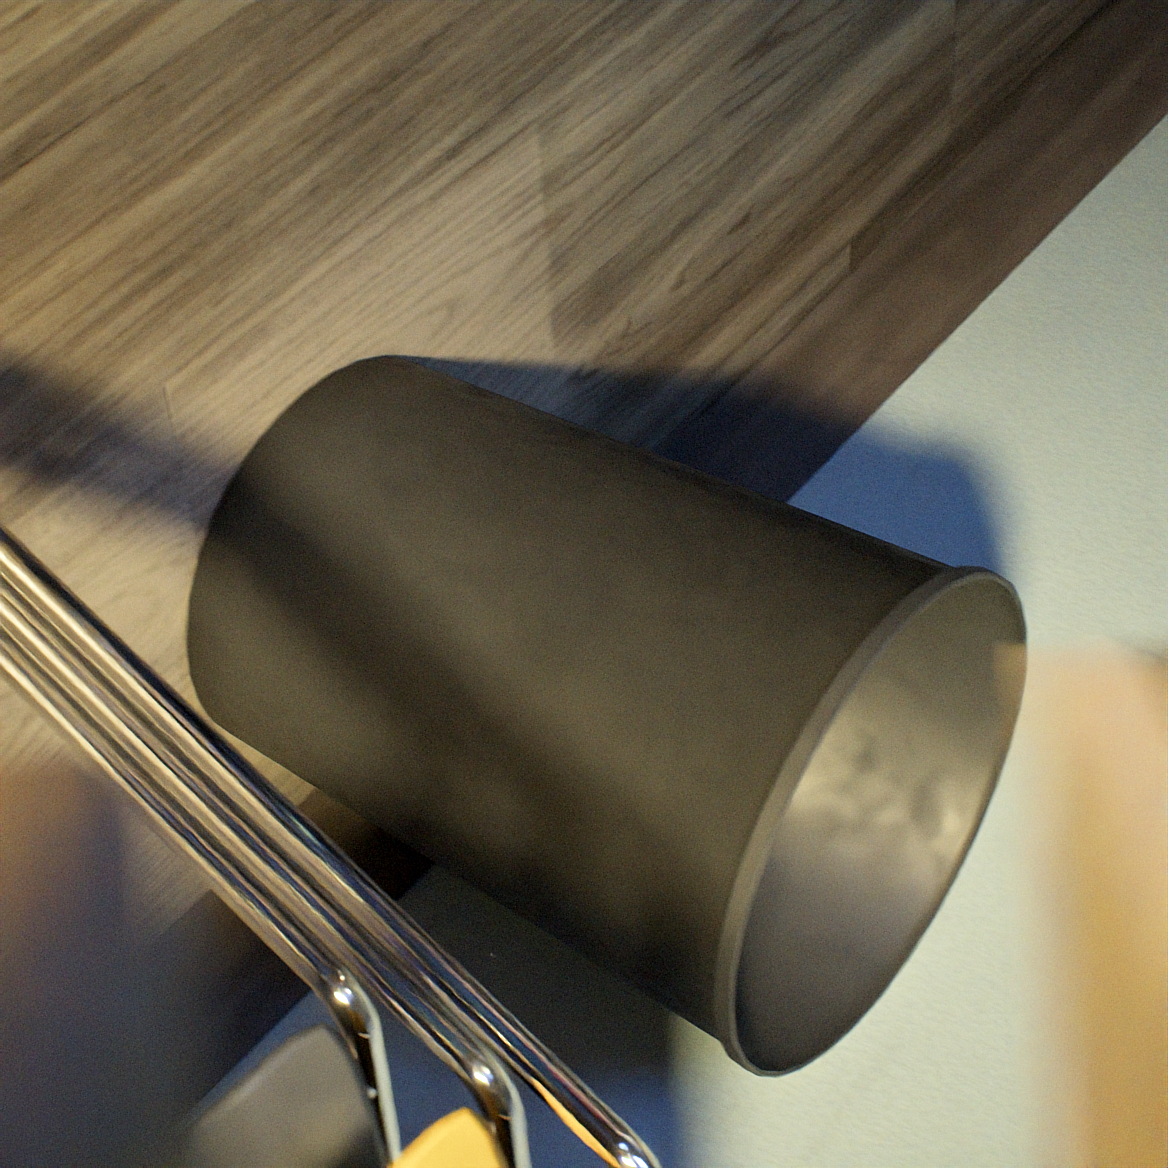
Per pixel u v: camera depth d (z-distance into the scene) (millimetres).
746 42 1943
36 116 1385
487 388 1841
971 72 2266
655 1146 1658
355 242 1652
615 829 1488
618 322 1950
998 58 2299
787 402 2131
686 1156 1652
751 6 1929
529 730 1515
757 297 2111
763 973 1670
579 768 1497
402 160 1658
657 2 1825
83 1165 68
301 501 1613
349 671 1583
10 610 1153
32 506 1503
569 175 1820
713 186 1986
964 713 1686
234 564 1626
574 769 1499
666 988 1524
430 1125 1677
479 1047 1056
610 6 1780
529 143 1765
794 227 2115
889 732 1717
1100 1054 74
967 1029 1708
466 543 1561
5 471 1473
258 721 1656
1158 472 2059
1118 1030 70
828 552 1528
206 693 1682
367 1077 1107
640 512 1556
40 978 68
